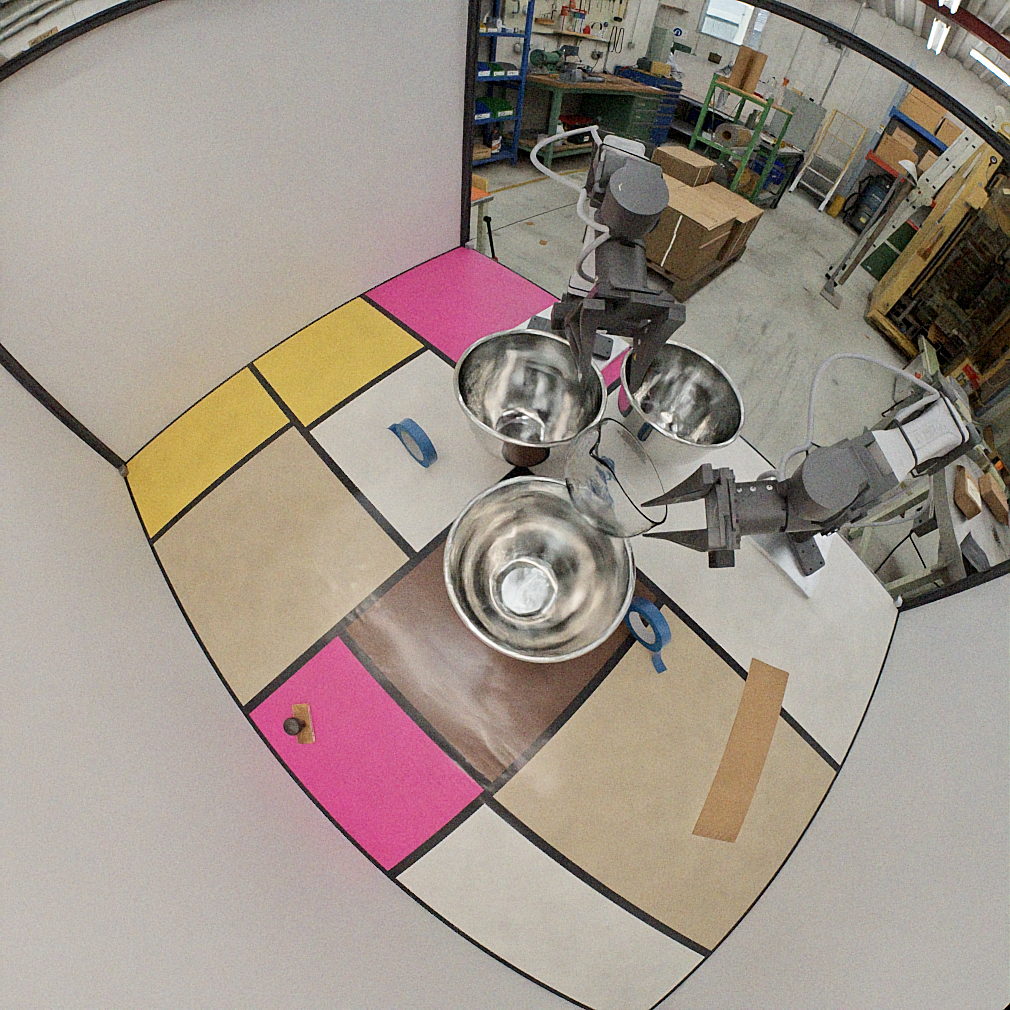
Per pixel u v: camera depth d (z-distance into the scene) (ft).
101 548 1.444
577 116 9.997
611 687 1.919
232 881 0.731
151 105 0.923
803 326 7.467
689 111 15.441
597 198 1.215
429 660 1.930
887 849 0.917
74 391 1.624
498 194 8.629
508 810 1.627
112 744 0.765
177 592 1.936
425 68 1.748
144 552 1.903
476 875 1.462
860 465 0.857
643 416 1.938
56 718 0.616
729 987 0.877
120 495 2.004
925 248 5.502
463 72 1.923
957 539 2.472
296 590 2.022
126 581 1.511
